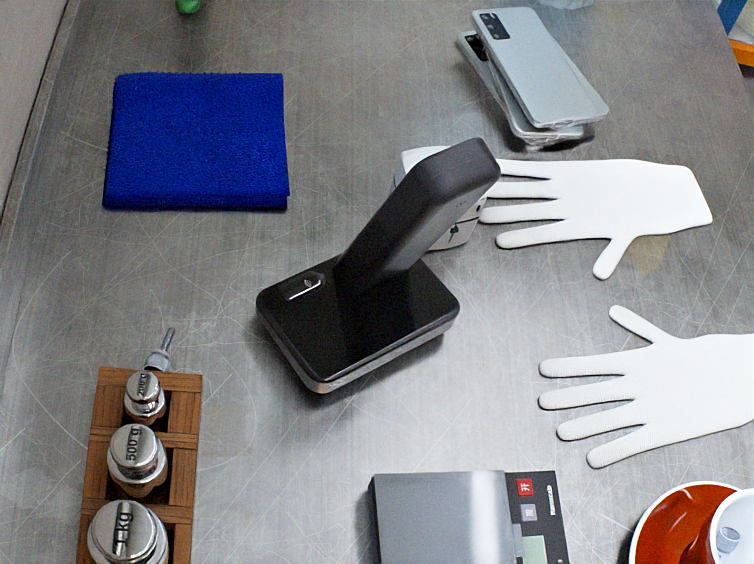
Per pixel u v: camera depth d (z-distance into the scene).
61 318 0.660
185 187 0.727
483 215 0.766
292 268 0.715
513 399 0.681
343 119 0.807
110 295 0.677
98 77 0.794
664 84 0.908
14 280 0.638
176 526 0.564
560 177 0.803
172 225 0.719
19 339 0.645
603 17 0.952
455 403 0.672
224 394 0.648
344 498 0.620
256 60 0.832
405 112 0.823
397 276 0.693
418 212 0.543
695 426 0.686
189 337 0.668
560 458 0.660
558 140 0.835
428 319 0.666
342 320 0.659
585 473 0.656
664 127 0.871
